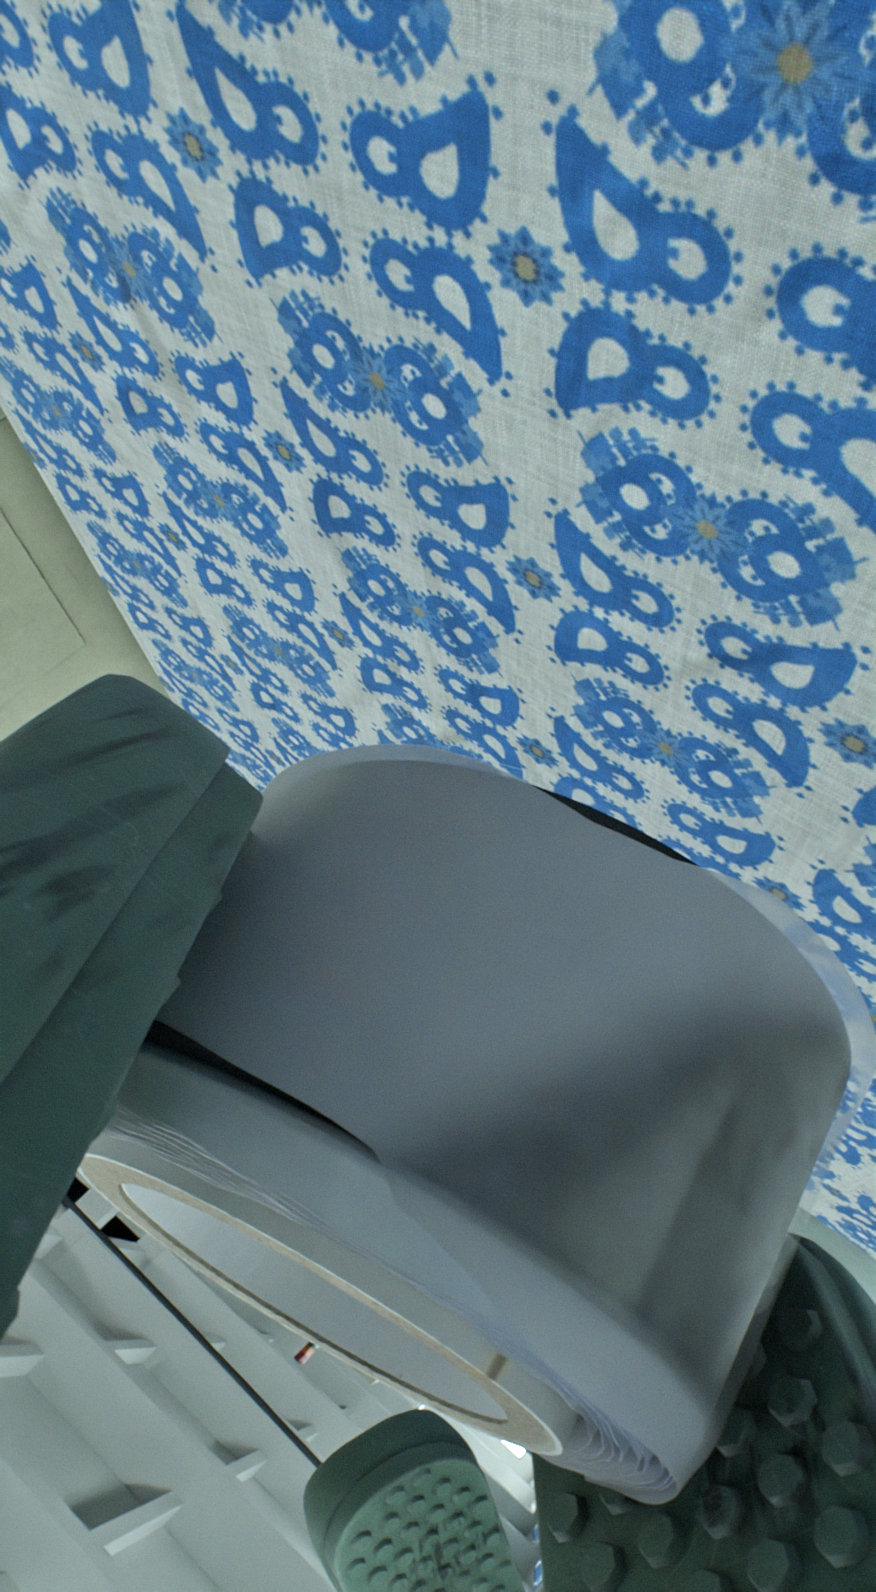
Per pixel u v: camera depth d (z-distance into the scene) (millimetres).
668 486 309
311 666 624
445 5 235
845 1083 64
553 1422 51
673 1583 57
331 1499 143
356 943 52
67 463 629
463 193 274
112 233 399
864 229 213
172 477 542
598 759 474
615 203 247
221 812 51
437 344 327
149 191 363
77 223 410
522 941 52
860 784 360
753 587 319
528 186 259
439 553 426
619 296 267
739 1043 54
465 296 303
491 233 278
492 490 368
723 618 340
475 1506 150
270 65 283
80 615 950
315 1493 145
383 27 250
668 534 326
